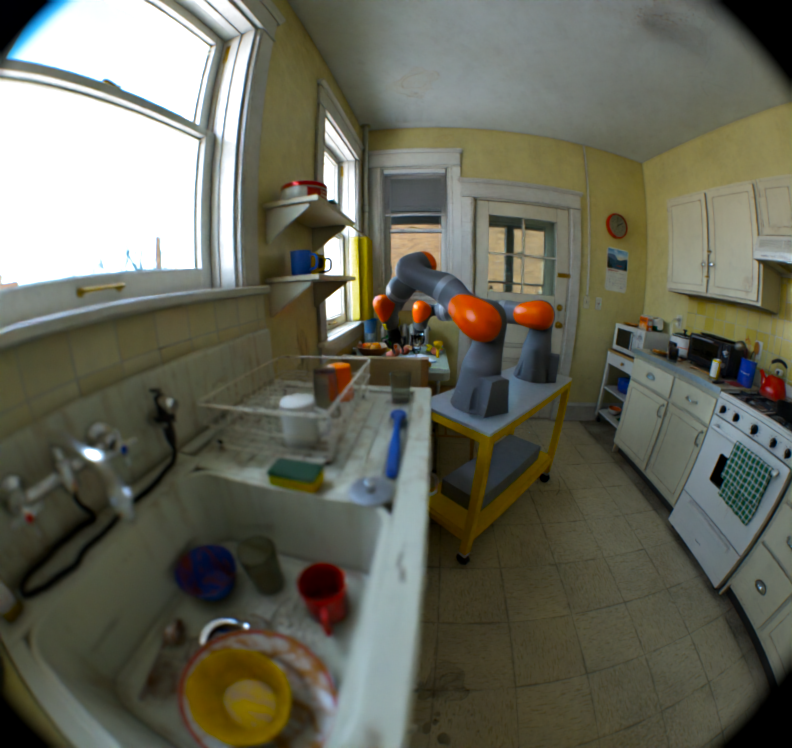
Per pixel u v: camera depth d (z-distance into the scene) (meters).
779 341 0.617
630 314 2.198
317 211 1.013
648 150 1.415
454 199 2.183
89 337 0.353
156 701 0.158
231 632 0.309
